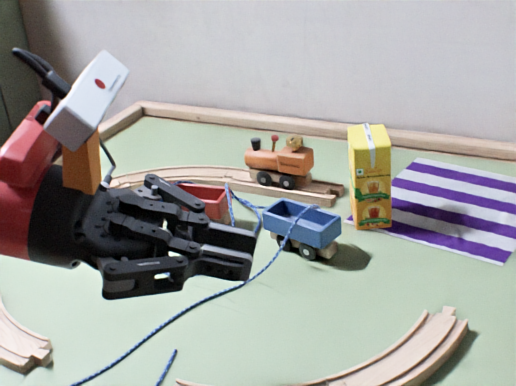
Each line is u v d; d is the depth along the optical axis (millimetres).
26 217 532
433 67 981
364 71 1031
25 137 513
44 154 541
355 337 689
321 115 1096
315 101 1090
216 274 553
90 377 673
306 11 1031
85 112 477
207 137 1121
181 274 534
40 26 1281
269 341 696
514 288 729
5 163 495
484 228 826
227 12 1092
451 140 990
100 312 761
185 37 1148
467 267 767
